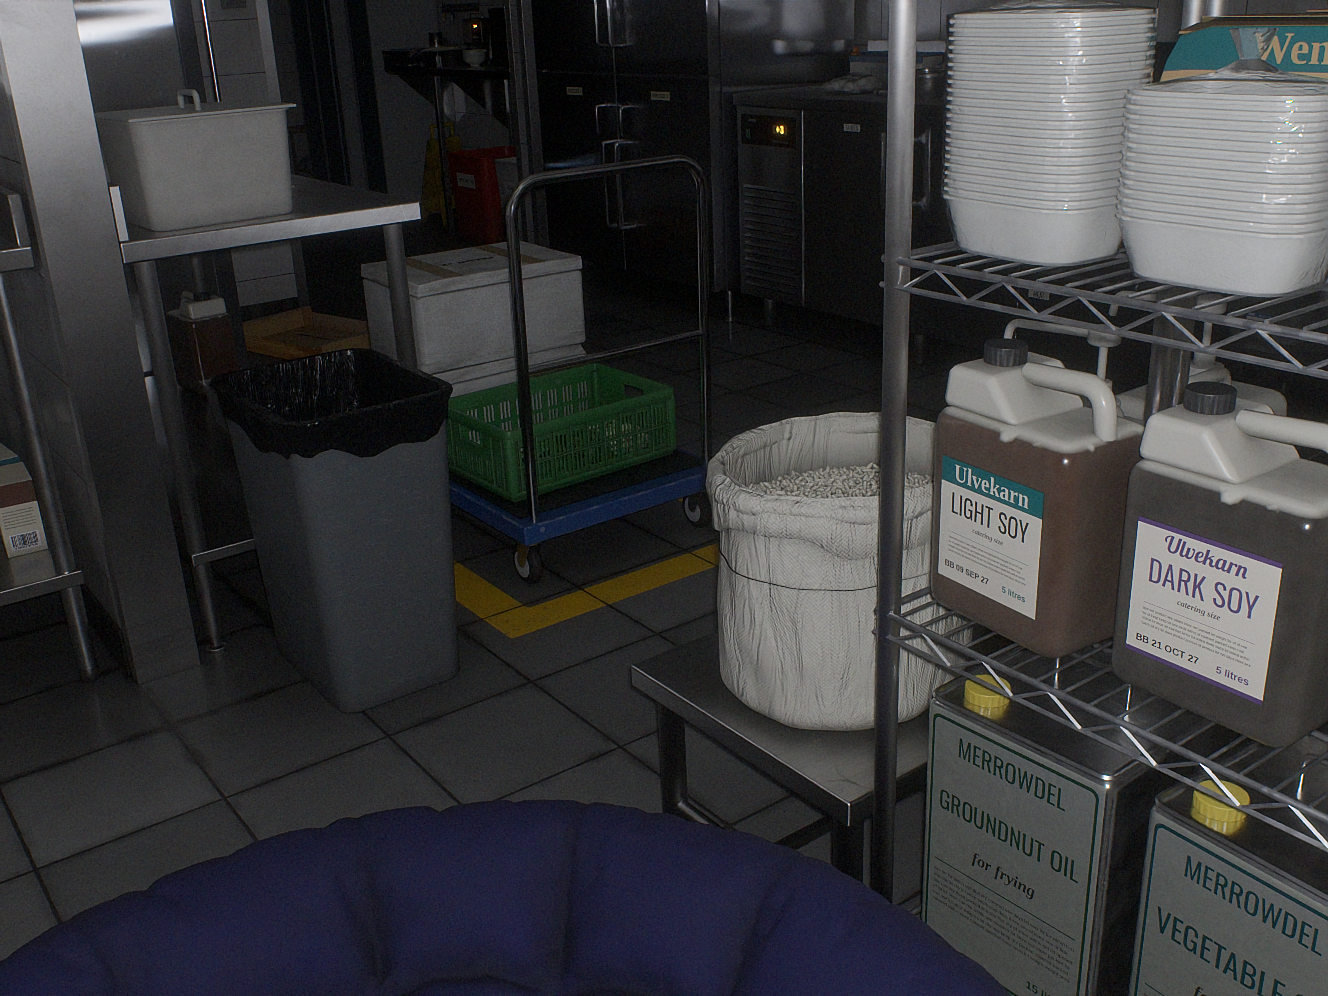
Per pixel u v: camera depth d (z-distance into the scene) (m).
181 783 2.198
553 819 1.491
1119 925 1.332
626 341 4.863
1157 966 1.249
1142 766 1.276
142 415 2.392
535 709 2.380
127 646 2.520
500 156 6.719
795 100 4.421
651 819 1.489
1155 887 1.227
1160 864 1.215
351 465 2.224
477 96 7.180
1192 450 1.089
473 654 2.590
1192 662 1.126
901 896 1.850
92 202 2.241
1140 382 3.611
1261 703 1.079
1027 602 1.245
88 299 2.280
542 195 5.967
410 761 2.234
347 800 2.132
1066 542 1.198
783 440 1.802
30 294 2.435
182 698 2.471
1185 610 1.119
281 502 2.303
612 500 2.892
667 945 1.374
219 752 2.285
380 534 2.300
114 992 1.311
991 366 1.272
